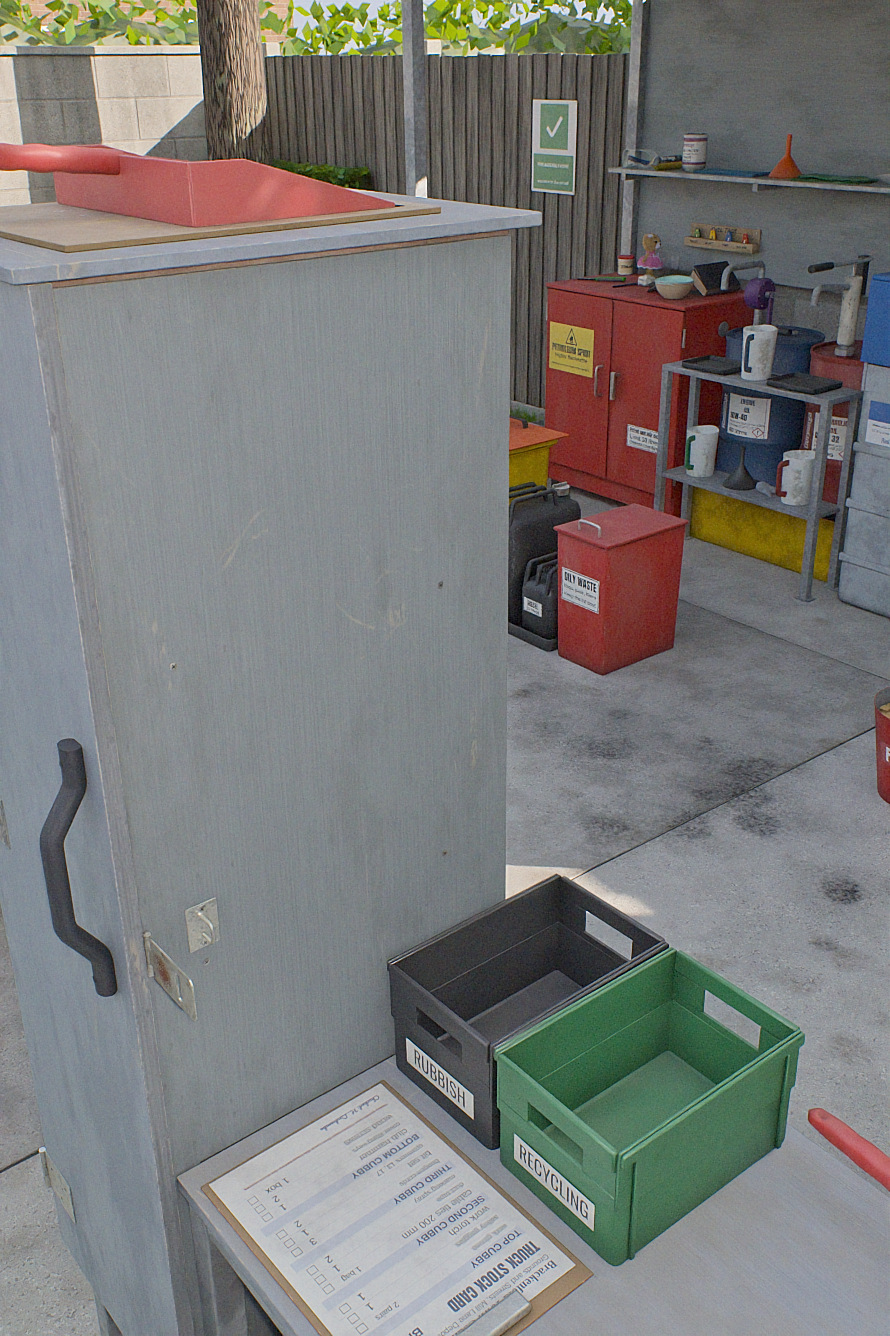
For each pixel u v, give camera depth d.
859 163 4.837
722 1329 1.137
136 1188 1.335
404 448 1.178
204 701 1.132
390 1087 1.396
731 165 5.281
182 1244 1.320
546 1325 1.141
